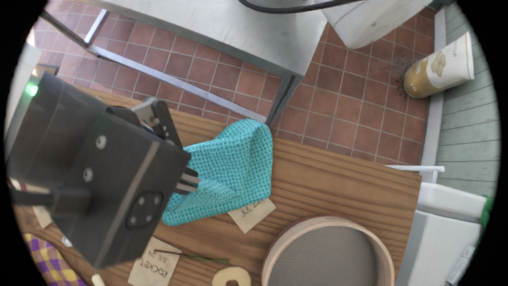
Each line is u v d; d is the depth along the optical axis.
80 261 0.332
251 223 0.338
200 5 0.449
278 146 0.351
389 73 1.293
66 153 0.116
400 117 1.271
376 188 0.346
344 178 0.347
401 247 0.339
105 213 0.090
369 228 0.341
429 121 1.253
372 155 1.252
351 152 1.252
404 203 0.345
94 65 1.284
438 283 0.380
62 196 0.079
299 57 0.441
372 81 1.287
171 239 0.338
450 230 0.390
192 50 1.294
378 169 0.349
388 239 0.340
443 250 0.386
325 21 0.448
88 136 0.104
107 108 0.152
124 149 0.096
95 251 0.086
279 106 0.714
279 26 0.446
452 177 0.994
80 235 0.090
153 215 0.109
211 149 0.320
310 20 0.448
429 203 0.403
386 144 1.257
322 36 1.307
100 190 0.093
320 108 1.271
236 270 0.329
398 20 0.263
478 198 0.400
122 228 0.091
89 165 0.099
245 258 0.336
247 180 0.338
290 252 0.337
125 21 1.308
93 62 1.285
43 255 0.317
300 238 0.331
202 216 0.338
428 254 0.386
